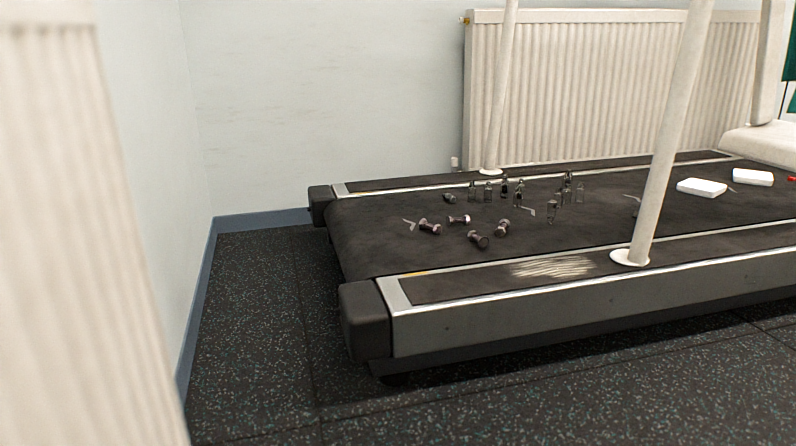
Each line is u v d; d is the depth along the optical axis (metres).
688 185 1.447
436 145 1.816
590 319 0.980
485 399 0.932
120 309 0.368
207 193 1.635
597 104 1.812
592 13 1.682
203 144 1.609
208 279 1.402
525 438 0.841
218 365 1.041
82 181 0.328
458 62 1.728
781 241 1.097
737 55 1.898
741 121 2.011
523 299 0.918
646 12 1.731
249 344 1.109
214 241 1.627
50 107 0.286
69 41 0.326
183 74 1.410
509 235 1.178
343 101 1.675
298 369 1.025
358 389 0.965
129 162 0.787
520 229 1.211
